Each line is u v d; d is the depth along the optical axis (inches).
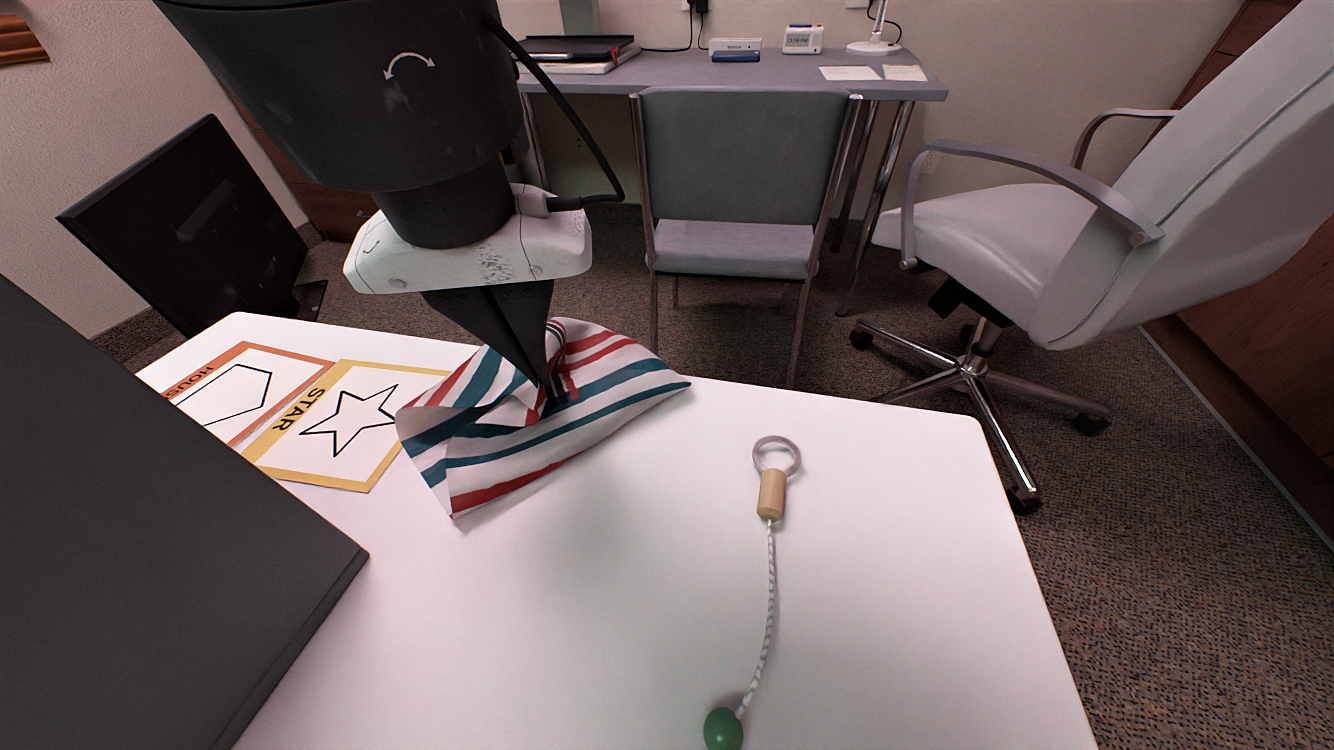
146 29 56.78
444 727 7.82
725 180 33.73
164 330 62.26
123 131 56.04
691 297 65.99
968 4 52.86
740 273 39.80
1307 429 37.23
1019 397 49.67
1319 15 16.52
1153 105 55.46
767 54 55.72
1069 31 52.52
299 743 7.71
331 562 9.08
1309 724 28.51
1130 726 28.69
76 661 5.61
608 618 9.03
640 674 8.31
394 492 11.34
